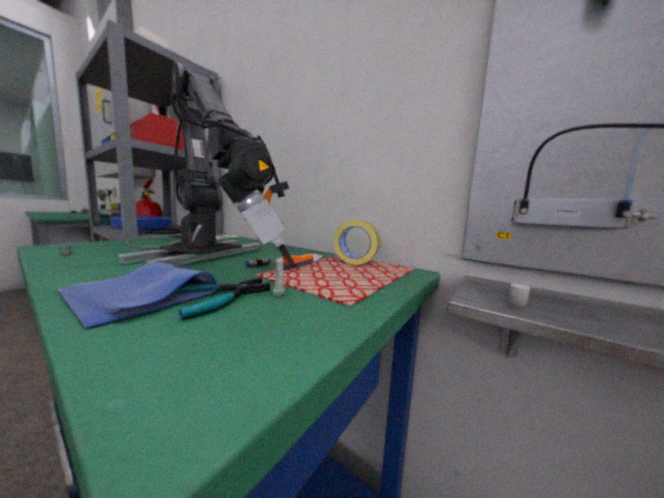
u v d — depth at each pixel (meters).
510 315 0.335
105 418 0.149
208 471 0.123
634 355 0.269
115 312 0.282
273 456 0.159
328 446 0.373
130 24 1.588
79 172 2.595
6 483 0.776
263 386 0.182
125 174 0.825
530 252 0.467
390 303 0.359
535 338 0.490
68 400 0.162
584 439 0.460
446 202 0.565
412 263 0.626
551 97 0.430
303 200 0.833
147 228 1.149
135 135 0.869
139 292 0.331
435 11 0.543
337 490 0.645
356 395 0.437
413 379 0.654
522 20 0.444
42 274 0.418
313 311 0.319
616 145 0.390
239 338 0.246
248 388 0.179
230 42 0.995
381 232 0.670
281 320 0.289
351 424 0.796
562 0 0.411
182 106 0.578
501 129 0.477
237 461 0.134
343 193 0.733
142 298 0.309
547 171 0.442
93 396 0.165
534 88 0.442
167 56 0.882
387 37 0.612
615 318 0.342
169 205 1.454
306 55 0.769
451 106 0.541
